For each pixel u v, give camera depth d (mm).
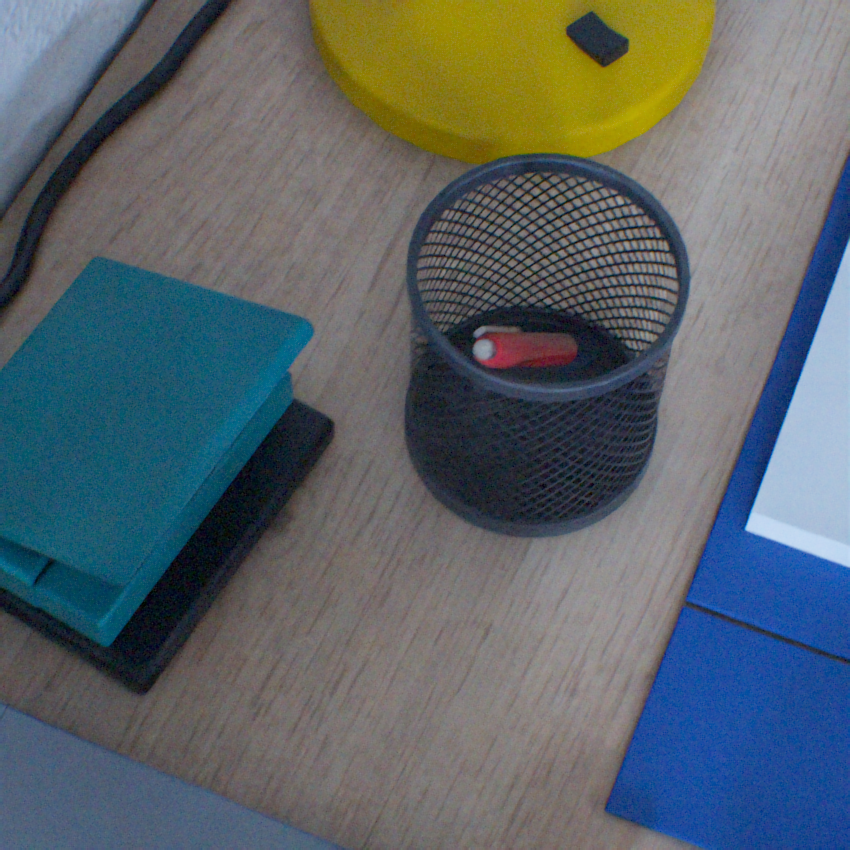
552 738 648
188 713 650
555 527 673
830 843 630
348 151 749
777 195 743
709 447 696
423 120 737
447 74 742
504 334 587
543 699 654
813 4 785
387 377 707
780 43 775
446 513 684
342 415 700
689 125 757
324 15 757
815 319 716
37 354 653
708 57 772
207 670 657
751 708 650
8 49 695
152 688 654
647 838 634
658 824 633
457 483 666
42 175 743
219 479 656
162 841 611
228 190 741
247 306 636
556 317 710
